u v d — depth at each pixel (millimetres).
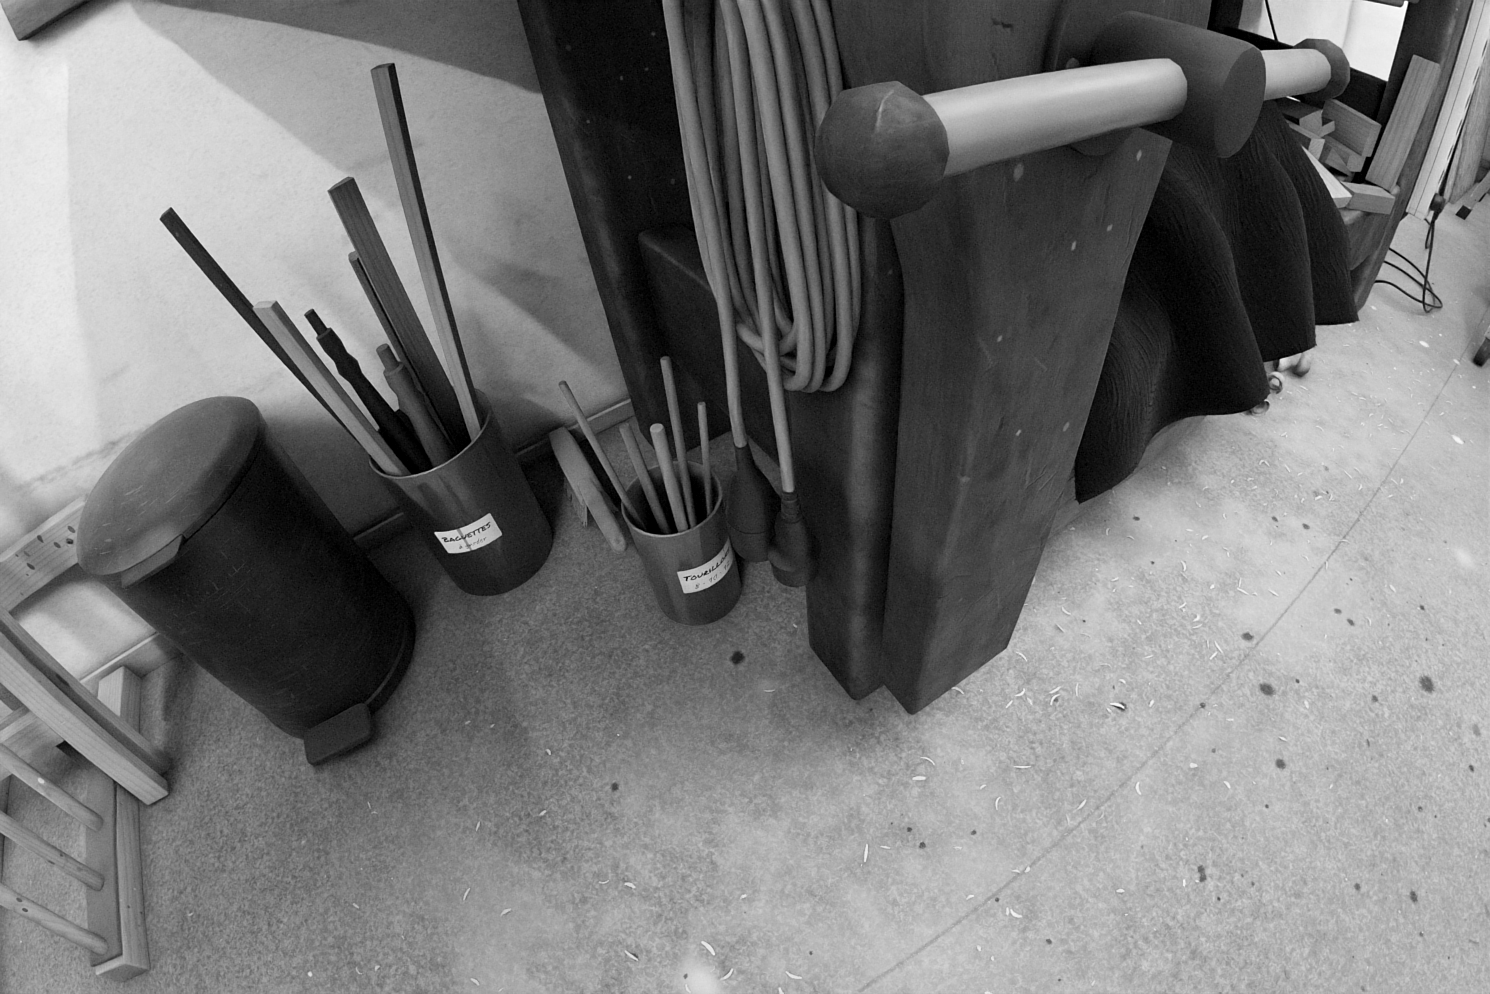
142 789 661
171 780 709
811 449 486
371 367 792
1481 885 400
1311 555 711
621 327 817
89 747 598
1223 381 537
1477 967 351
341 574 683
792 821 621
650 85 615
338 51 542
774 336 351
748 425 702
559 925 575
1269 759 565
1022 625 725
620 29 561
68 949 540
